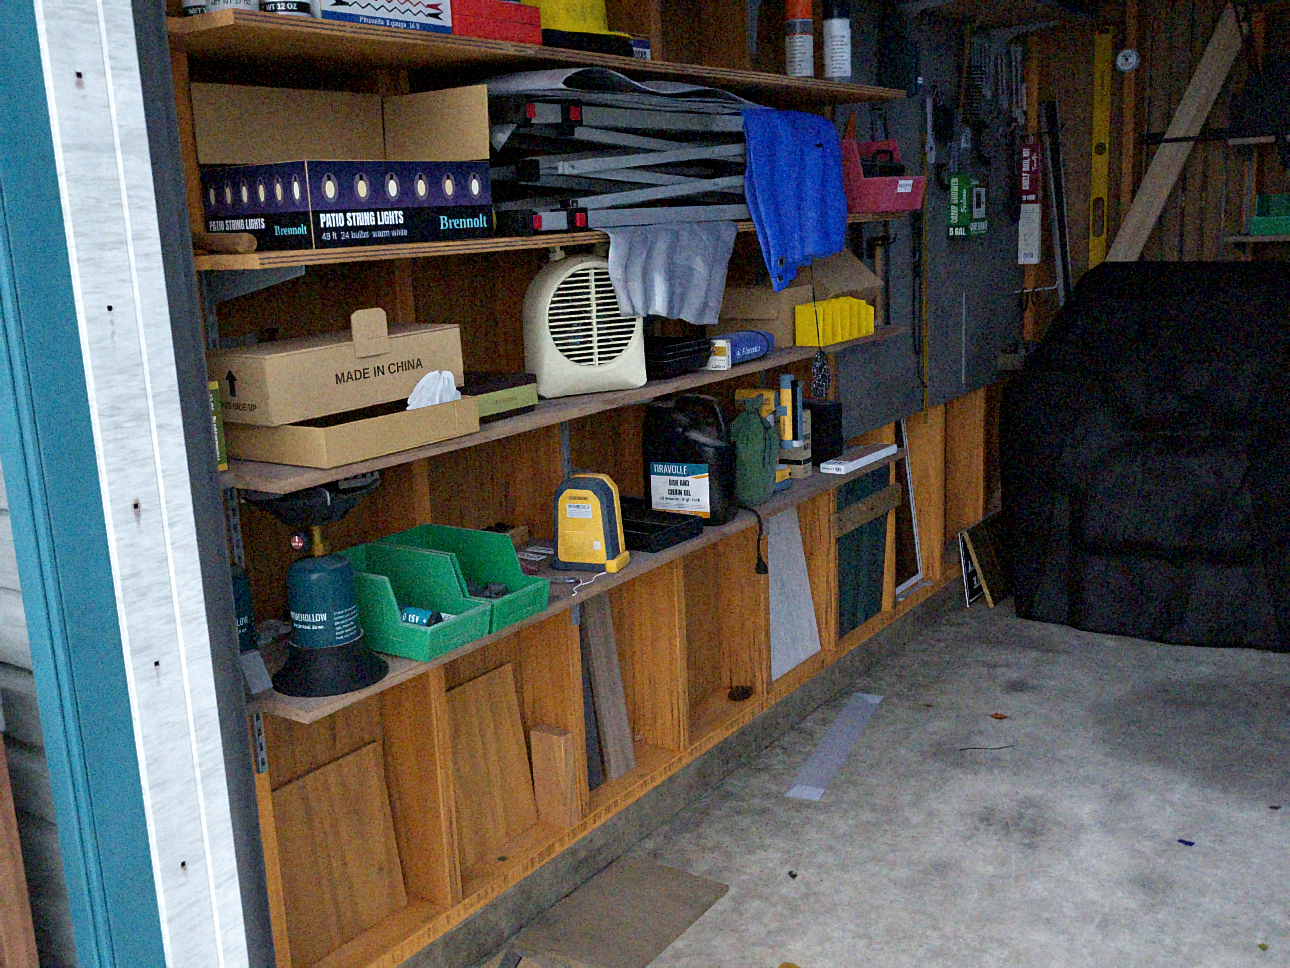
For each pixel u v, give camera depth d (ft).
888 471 12.766
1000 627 13.927
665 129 8.146
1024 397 13.749
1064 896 8.551
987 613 14.414
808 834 9.560
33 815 5.367
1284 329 12.421
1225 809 9.632
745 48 9.925
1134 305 13.082
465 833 8.347
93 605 4.835
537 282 7.464
